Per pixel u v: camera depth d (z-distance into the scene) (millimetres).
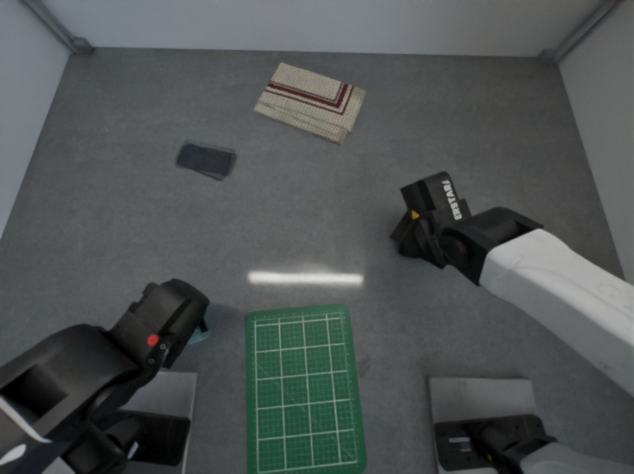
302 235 550
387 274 529
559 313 194
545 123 636
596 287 181
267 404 459
